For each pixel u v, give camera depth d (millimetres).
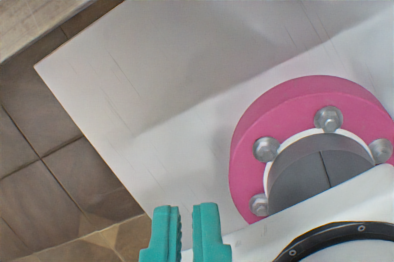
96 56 408
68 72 420
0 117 1154
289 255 235
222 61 388
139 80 410
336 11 351
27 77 1087
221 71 392
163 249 155
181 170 442
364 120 339
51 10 201
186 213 464
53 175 1202
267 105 362
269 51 377
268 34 371
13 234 1336
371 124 339
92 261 1316
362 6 344
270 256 241
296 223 245
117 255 1284
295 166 319
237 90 397
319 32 361
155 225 174
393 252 204
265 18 366
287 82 379
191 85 403
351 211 224
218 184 441
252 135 363
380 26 348
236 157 374
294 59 375
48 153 1174
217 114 410
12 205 1281
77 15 996
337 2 347
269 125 356
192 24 380
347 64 367
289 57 375
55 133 1140
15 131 1163
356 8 346
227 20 373
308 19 359
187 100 410
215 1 368
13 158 1203
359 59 363
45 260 1358
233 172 380
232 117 409
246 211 395
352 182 243
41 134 1150
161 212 182
